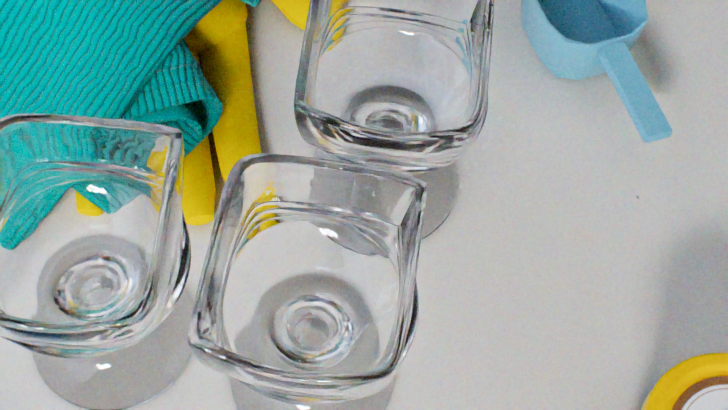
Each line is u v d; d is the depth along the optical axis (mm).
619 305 497
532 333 489
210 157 519
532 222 516
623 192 526
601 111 547
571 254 509
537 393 476
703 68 562
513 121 543
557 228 515
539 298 498
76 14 515
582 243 512
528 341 488
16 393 468
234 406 469
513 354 484
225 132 520
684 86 556
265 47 559
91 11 515
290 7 560
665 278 505
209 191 508
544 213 519
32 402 467
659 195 525
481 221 515
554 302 497
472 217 516
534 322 492
